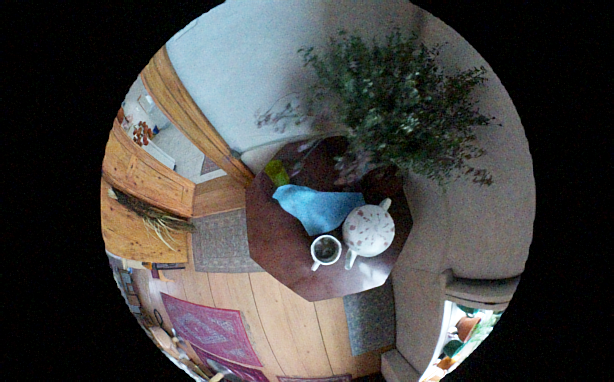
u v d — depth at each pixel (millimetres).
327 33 185
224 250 1120
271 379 579
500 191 112
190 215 1193
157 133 1963
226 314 906
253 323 903
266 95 362
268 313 950
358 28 162
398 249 430
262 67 261
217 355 636
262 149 625
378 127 213
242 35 136
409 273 766
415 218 483
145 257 470
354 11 99
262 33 153
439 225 349
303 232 457
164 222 768
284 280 408
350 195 484
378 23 128
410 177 478
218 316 884
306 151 553
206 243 1134
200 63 155
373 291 1001
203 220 1209
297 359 763
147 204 633
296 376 638
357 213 372
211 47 125
